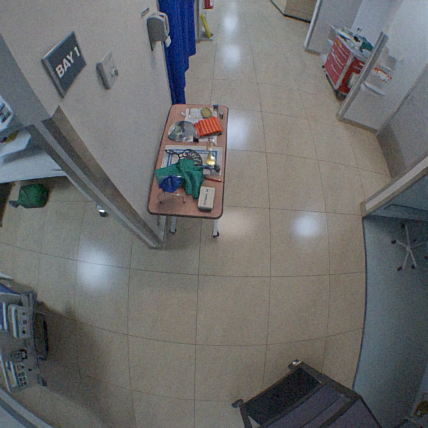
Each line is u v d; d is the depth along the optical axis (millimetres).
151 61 976
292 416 907
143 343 1643
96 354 1564
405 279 1831
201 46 2880
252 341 1683
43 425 921
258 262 1887
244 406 1294
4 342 747
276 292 1814
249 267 1873
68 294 1720
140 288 1790
